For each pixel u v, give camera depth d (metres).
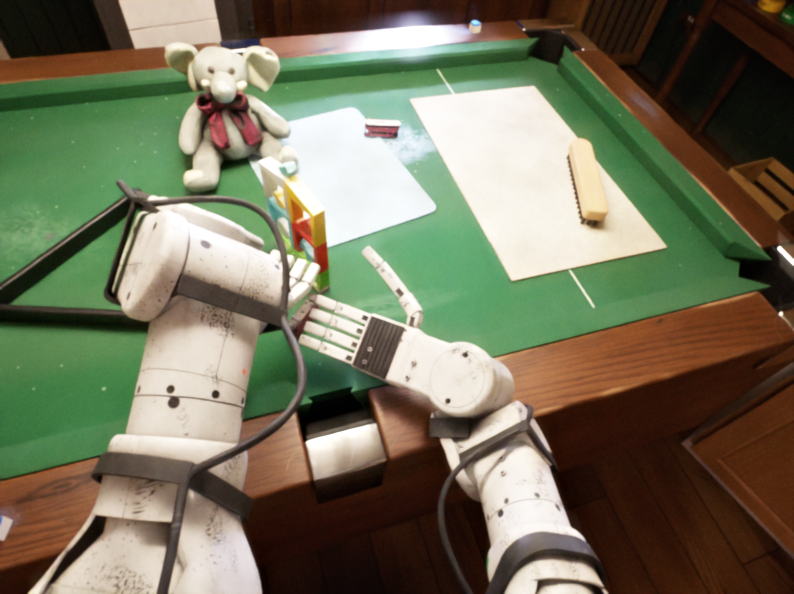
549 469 0.509
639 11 2.605
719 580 1.329
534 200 0.996
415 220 0.943
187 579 0.279
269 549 0.883
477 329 0.807
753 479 1.305
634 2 2.552
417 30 1.305
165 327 0.340
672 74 2.192
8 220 0.864
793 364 1.271
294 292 0.632
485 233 0.933
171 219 0.342
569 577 0.387
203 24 1.415
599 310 0.800
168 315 0.342
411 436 0.650
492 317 0.823
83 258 0.828
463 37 1.303
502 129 1.131
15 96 1.019
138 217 0.395
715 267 0.933
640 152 1.094
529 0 2.482
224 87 0.834
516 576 0.396
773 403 1.159
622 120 1.132
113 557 0.295
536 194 1.007
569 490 1.442
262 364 0.739
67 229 0.862
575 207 0.994
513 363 0.728
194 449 0.311
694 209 0.989
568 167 1.066
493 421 0.535
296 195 0.684
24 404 0.674
